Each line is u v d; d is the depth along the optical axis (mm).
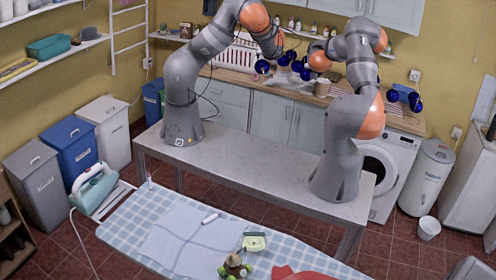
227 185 1447
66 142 1992
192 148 1586
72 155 2045
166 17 2958
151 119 3194
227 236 1128
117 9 2478
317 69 1675
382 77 2268
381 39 1314
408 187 2424
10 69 1576
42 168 1781
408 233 2313
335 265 1045
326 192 1337
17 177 1620
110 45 2494
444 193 2508
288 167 1526
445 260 2050
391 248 2183
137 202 1219
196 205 1246
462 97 2199
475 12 1840
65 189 2237
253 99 2316
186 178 2698
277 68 2531
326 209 1303
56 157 1898
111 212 2258
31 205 1762
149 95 3042
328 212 1289
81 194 1113
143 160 1672
